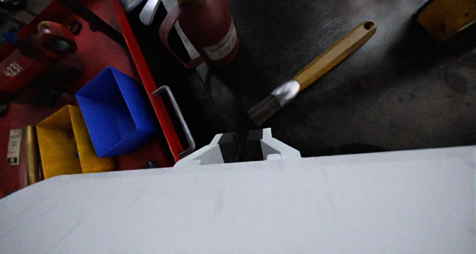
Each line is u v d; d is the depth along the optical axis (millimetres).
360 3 238
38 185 64
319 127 233
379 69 223
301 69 248
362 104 223
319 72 219
